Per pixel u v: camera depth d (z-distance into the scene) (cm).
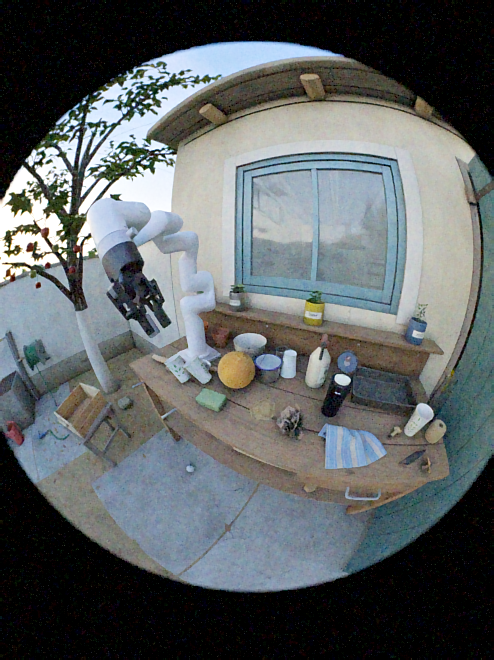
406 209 39.5
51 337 95.4
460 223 22.7
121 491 38.5
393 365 60.3
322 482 28.3
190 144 74.5
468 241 22.6
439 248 36.1
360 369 62.3
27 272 50.5
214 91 27.7
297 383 63.6
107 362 175.7
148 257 133.9
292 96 31.8
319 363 55.4
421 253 42.4
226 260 91.9
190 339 74.0
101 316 167.8
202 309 72.6
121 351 202.6
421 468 14.4
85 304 99.1
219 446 72.8
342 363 47.1
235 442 38.4
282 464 31.3
